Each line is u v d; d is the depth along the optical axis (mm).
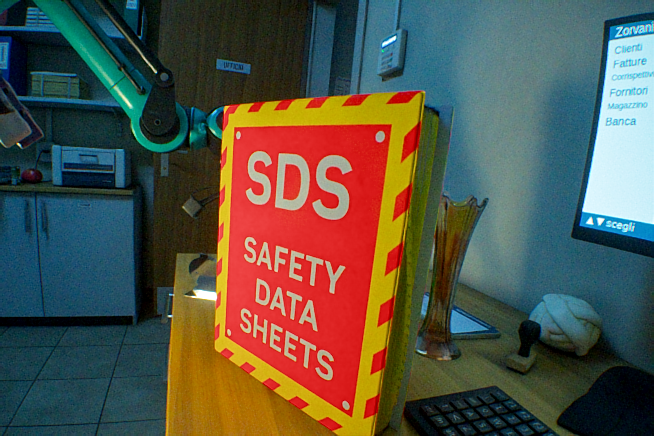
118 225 2007
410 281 316
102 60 498
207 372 445
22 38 1846
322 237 344
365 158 303
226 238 453
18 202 1809
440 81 1049
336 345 346
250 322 437
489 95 874
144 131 534
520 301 792
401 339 341
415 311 345
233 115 419
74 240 1949
